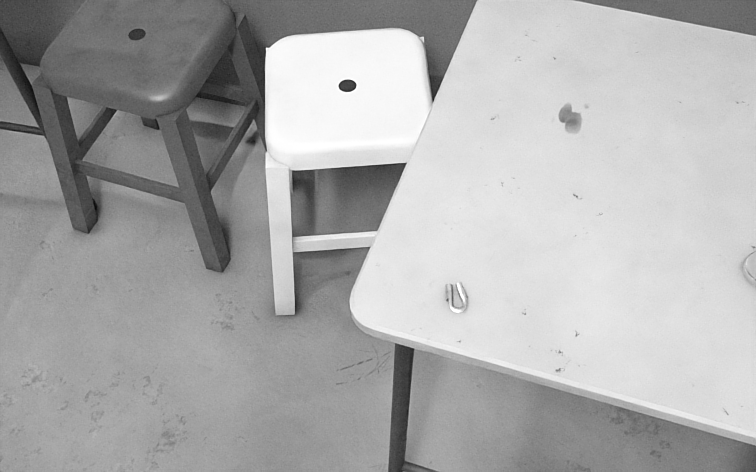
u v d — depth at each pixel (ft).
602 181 3.870
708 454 5.672
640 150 3.958
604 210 3.785
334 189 6.935
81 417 5.948
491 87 4.195
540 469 5.653
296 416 5.903
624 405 3.347
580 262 3.645
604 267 3.628
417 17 6.235
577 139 4.004
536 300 3.553
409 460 5.713
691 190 3.828
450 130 4.057
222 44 5.839
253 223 6.780
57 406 5.997
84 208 6.589
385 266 3.664
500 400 5.920
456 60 4.300
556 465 5.664
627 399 3.318
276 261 5.894
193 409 5.954
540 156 3.957
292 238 5.844
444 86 4.208
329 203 6.862
